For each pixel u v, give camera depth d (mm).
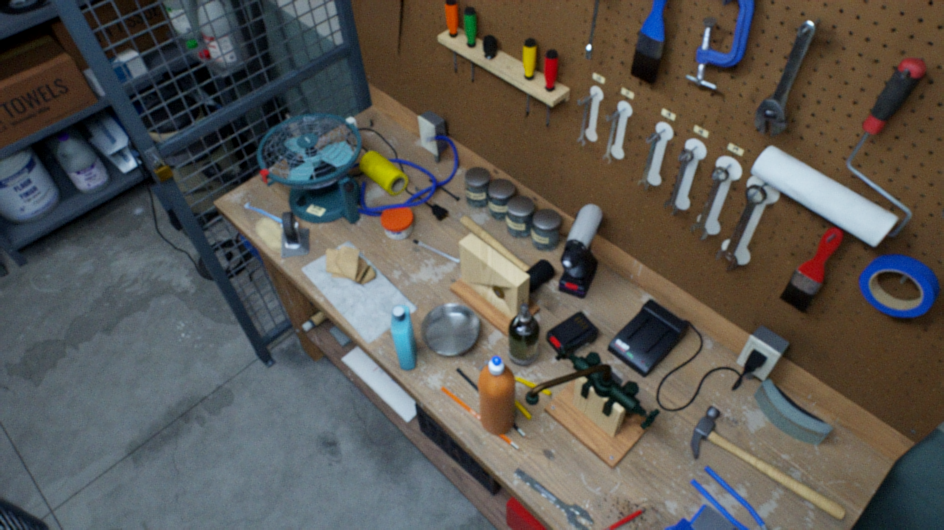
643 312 1660
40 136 2823
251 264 3033
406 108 2128
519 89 1640
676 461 1471
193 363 2720
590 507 1417
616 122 1460
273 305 2885
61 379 2699
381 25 1905
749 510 1392
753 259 1401
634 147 1465
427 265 1842
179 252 3094
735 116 1225
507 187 1872
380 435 2493
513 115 1721
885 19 949
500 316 1705
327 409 2568
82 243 3153
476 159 1992
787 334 1459
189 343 2781
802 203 1147
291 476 2409
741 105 1202
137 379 2684
